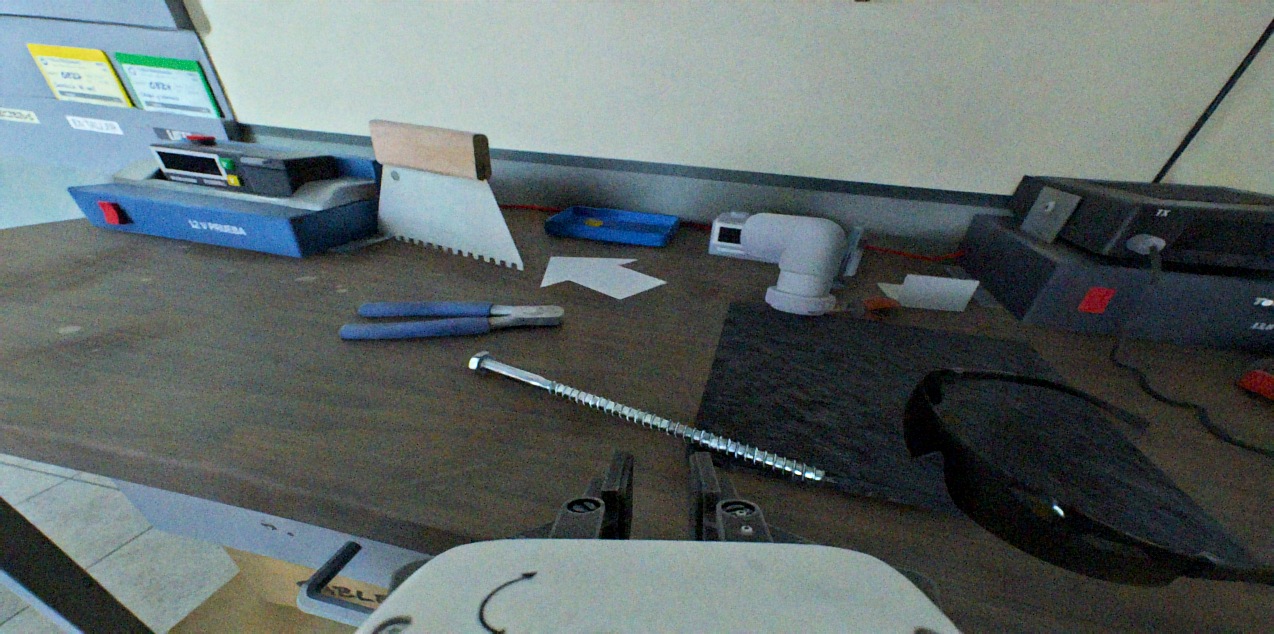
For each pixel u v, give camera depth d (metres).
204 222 0.489
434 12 0.636
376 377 0.303
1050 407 0.313
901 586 0.087
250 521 0.288
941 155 0.590
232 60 0.742
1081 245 0.429
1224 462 0.279
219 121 0.777
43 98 0.834
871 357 0.360
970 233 0.593
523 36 0.626
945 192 0.611
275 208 0.491
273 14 0.689
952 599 0.189
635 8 0.580
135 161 0.550
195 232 0.500
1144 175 0.557
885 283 0.524
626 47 0.605
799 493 0.235
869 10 0.531
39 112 0.853
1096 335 0.433
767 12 0.552
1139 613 0.190
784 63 0.575
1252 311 0.399
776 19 0.554
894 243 0.660
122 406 0.264
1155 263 0.370
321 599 0.242
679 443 0.264
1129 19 0.492
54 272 0.417
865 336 0.394
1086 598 0.194
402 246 0.543
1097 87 0.524
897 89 0.564
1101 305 0.414
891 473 0.246
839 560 0.095
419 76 0.687
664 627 0.071
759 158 0.641
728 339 0.374
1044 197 0.491
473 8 0.622
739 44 0.575
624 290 0.460
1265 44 0.483
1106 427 0.296
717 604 0.077
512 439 0.258
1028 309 0.439
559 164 0.710
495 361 0.307
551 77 0.645
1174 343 0.427
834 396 0.308
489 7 0.617
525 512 0.214
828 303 0.406
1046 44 0.515
